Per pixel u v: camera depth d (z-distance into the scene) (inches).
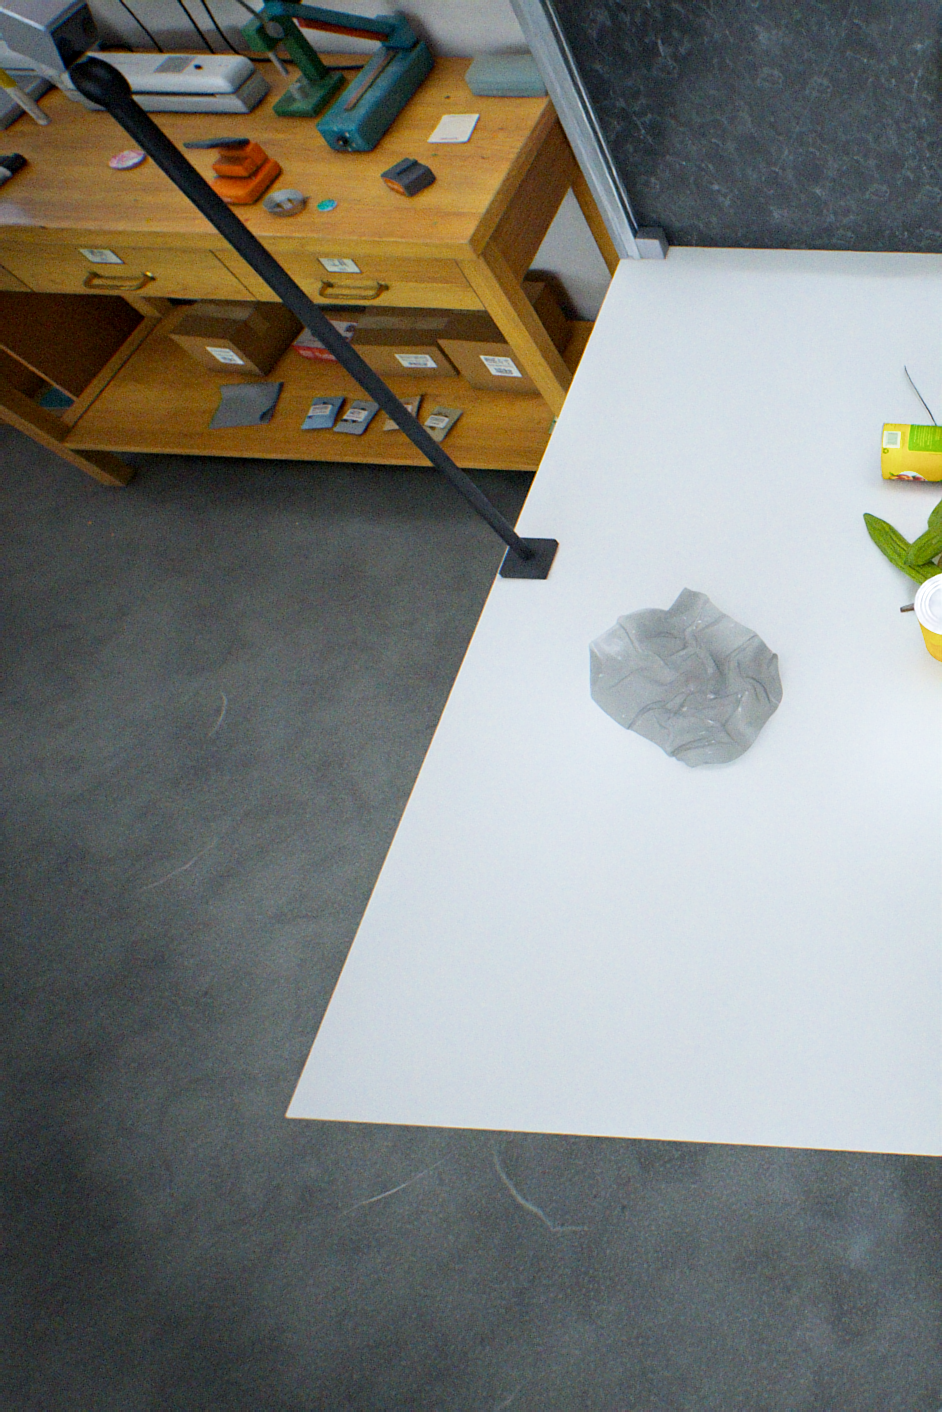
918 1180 50.68
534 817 31.95
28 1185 50.76
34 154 53.46
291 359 78.79
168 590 73.20
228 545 75.70
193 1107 52.85
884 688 34.73
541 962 29.25
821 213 47.51
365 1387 45.90
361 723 66.52
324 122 52.05
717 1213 49.88
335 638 70.59
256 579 73.76
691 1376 46.07
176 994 56.27
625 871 30.87
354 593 72.94
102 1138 52.00
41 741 65.85
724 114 42.53
